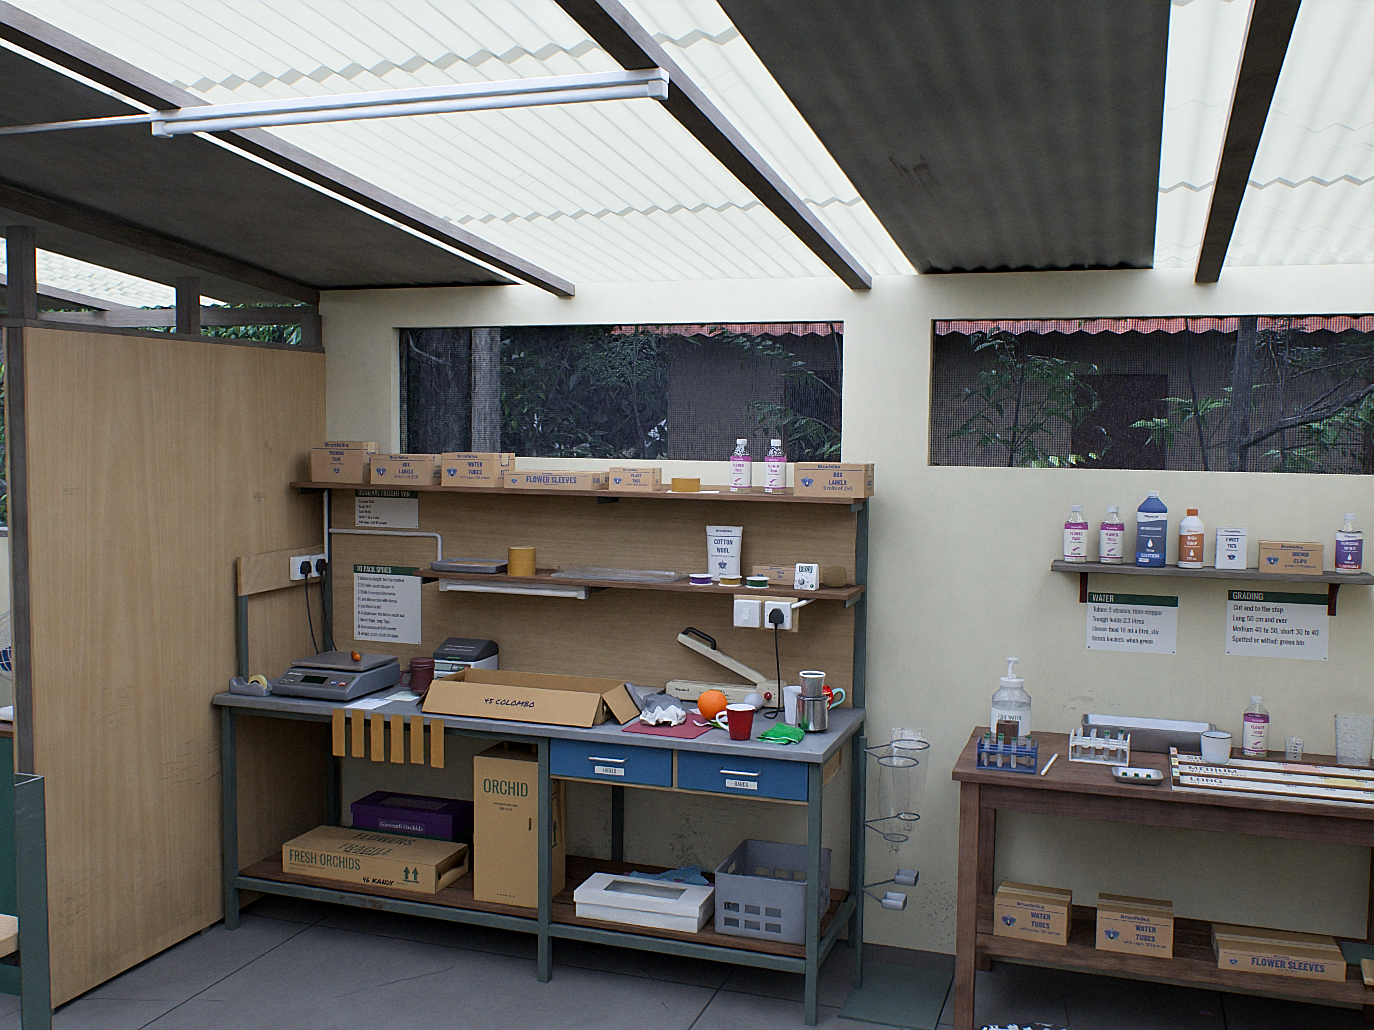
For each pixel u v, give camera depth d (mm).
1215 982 3739
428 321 5068
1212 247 3702
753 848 4488
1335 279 4031
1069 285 4289
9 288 3832
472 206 3893
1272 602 4147
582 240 4279
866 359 4522
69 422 3981
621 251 4409
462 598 5017
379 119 3103
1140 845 4326
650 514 4744
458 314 5024
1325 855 4143
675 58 2643
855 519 4500
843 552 4520
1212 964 3835
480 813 4412
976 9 2338
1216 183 3082
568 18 2456
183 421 4460
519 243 4358
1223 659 4206
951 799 4522
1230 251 4030
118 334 4161
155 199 3941
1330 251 3997
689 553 4704
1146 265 4279
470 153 3308
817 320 4570
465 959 4469
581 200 3746
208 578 4608
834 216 3796
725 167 3358
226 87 2880
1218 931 3932
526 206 3874
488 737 4308
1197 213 3592
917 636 4525
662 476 4794
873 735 4598
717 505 4658
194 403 4509
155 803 4390
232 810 4667
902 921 4606
